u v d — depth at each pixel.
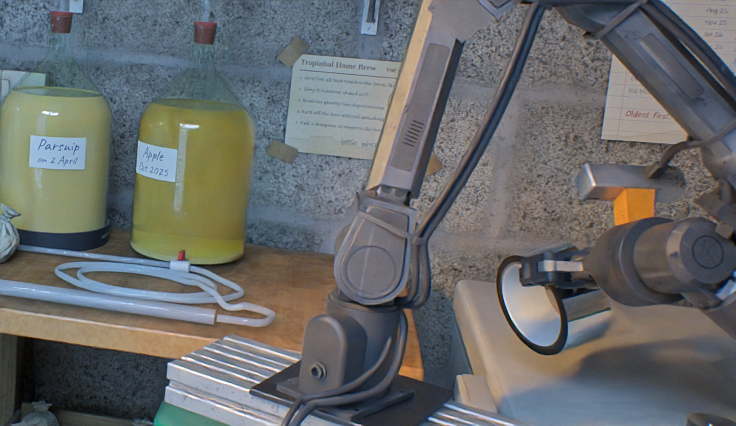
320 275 1.387
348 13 1.467
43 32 1.584
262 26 1.500
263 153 1.536
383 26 1.459
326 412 0.839
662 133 1.393
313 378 0.855
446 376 1.531
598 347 1.194
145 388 1.655
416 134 0.816
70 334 1.146
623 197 0.882
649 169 0.880
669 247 0.796
